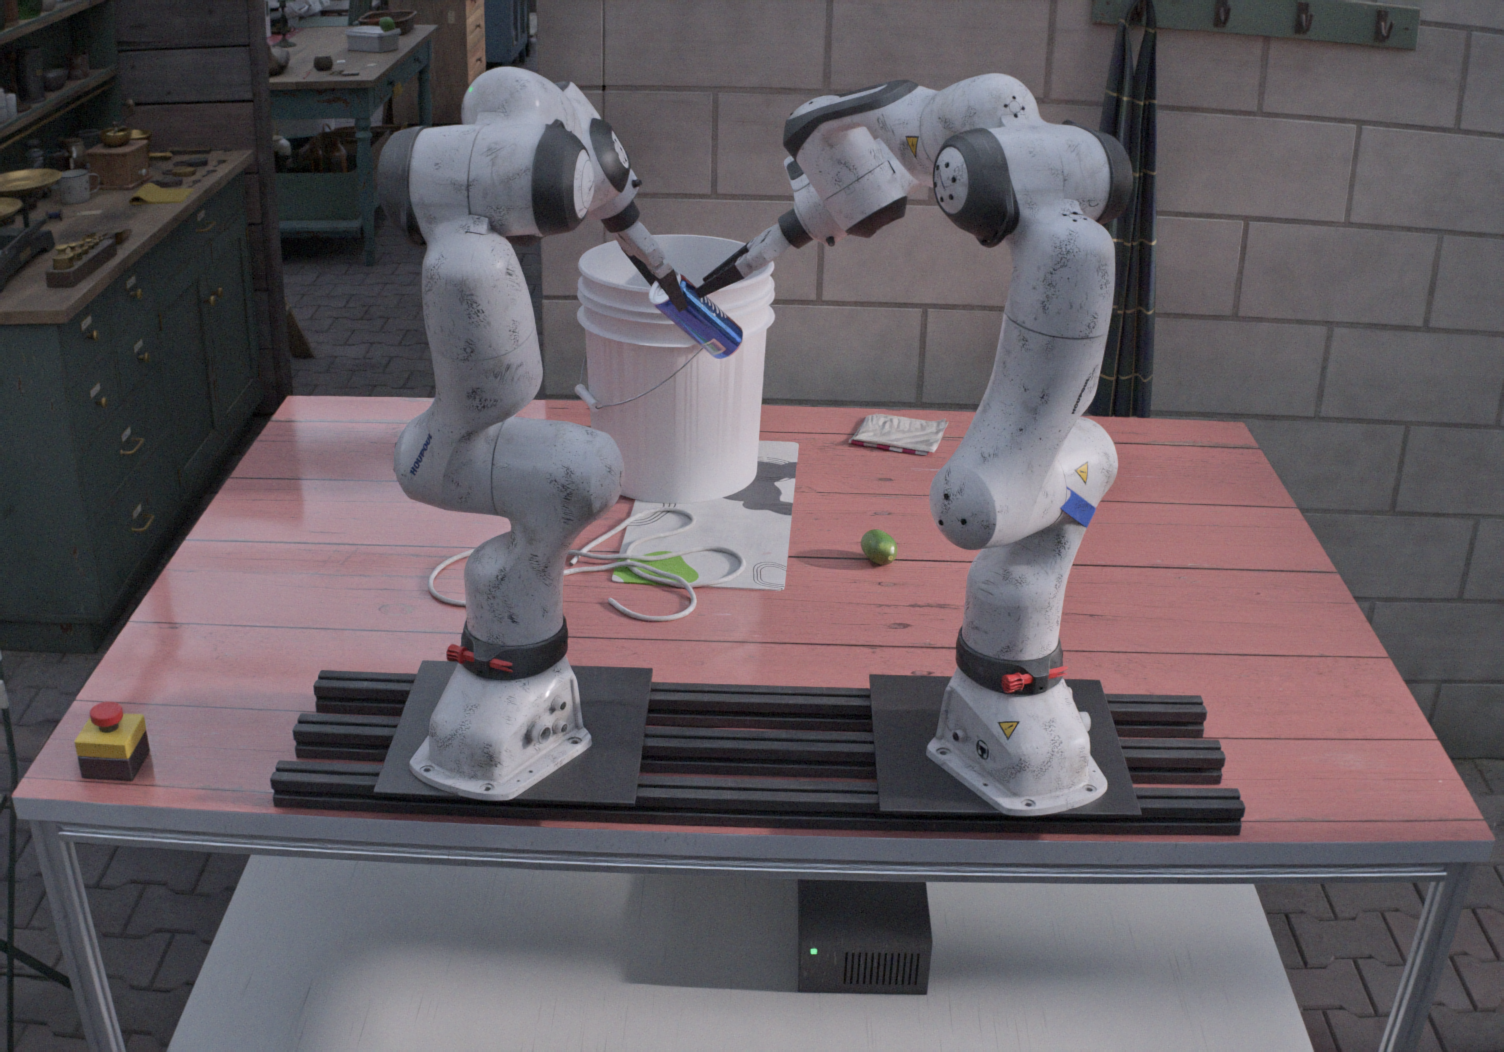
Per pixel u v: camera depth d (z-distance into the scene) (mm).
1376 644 2273
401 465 1790
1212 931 2690
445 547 2489
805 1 2868
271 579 2386
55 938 2936
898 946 2509
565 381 3200
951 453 2845
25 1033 2703
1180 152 2975
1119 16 2848
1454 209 3005
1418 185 2987
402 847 1900
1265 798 1935
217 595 2339
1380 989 2883
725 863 1907
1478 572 3355
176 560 2434
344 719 1982
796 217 2168
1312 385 3176
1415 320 3110
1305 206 3013
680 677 2168
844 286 3107
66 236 3971
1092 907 2751
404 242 7007
